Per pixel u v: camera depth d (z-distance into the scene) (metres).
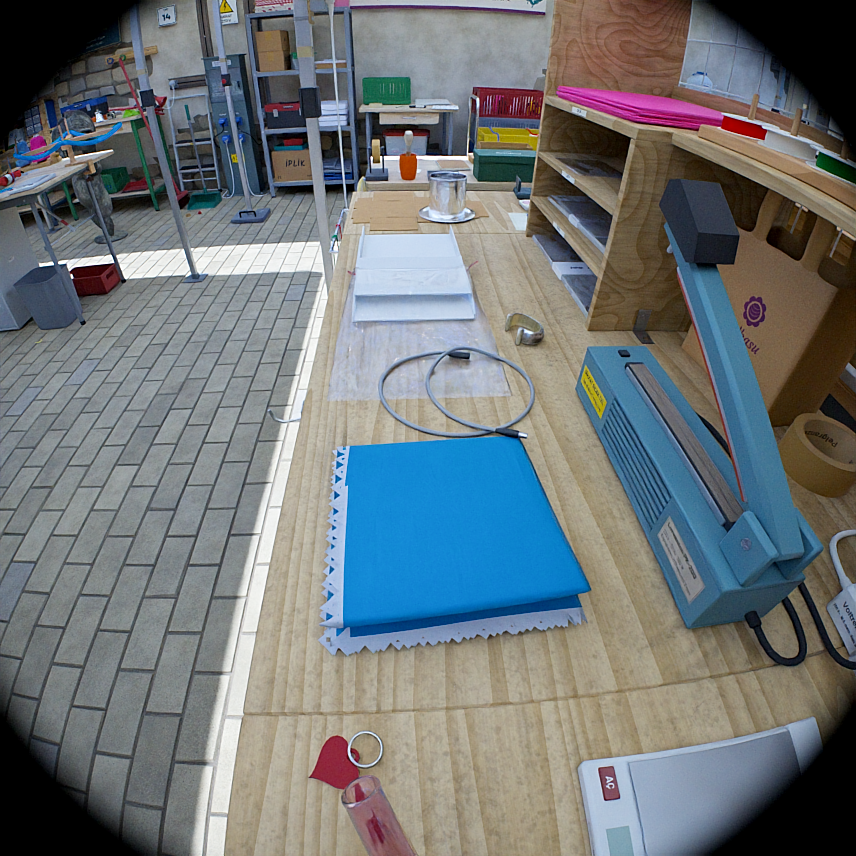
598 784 0.265
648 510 0.420
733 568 0.318
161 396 1.776
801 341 0.470
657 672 0.335
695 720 0.306
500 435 0.537
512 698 0.324
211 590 1.167
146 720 0.916
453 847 0.253
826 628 0.351
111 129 1.985
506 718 0.314
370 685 0.331
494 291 0.823
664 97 0.804
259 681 0.330
